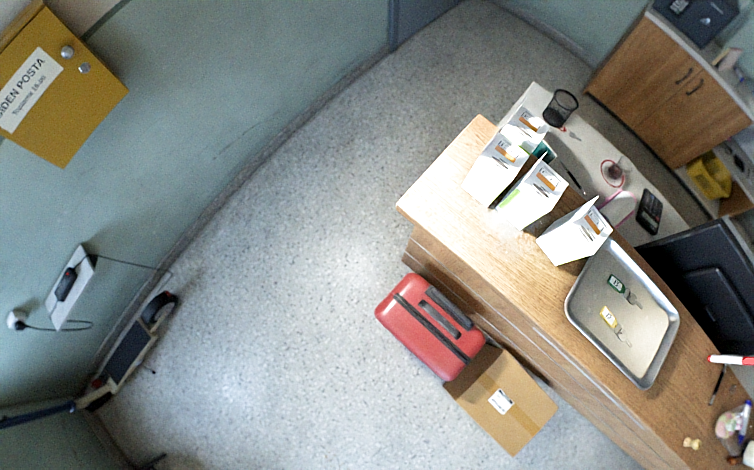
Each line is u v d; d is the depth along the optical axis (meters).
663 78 1.187
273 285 1.505
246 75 1.142
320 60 1.441
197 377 1.390
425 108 1.739
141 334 1.303
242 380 1.389
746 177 1.141
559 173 0.817
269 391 1.376
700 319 0.508
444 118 1.719
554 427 1.287
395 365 1.401
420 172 1.635
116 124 0.789
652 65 1.189
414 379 1.382
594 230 0.397
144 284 1.425
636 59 1.247
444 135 1.690
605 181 0.793
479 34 1.910
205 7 0.764
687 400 0.419
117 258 1.151
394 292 0.991
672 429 0.406
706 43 0.875
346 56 1.578
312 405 1.359
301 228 1.574
